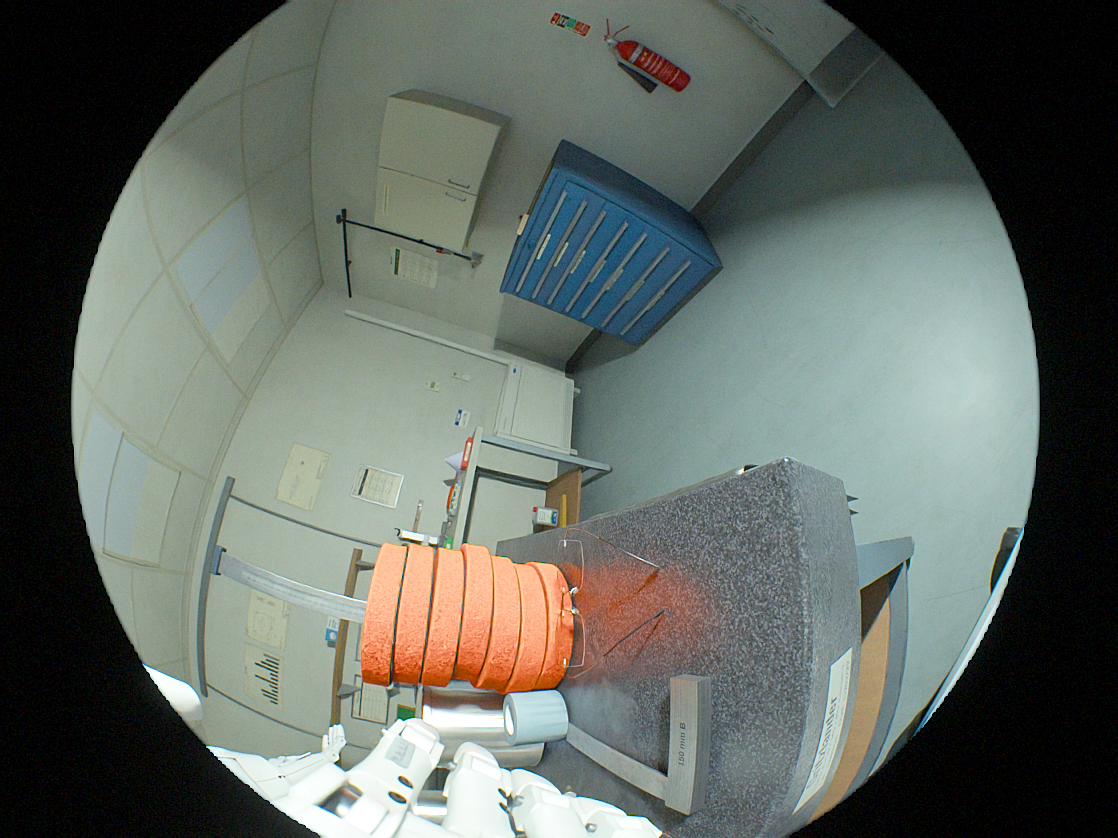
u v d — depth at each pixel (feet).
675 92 3.409
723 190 4.799
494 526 6.842
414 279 7.411
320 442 5.871
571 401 8.603
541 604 0.880
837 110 2.199
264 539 4.456
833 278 2.668
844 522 0.470
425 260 6.891
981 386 0.978
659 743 0.412
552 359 9.899
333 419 6.215
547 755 0.689
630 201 3.965
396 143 3.708
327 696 3.598
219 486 4.308
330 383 6.505
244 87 1.388
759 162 3.975
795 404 2.969
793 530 0.392
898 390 1.846
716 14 1.926
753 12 1.394
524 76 3.437
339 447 6.036
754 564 0.435
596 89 3.580
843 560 0.413
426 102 3.234
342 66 2.714
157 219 1.334
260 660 3.240
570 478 6.561
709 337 4.626
